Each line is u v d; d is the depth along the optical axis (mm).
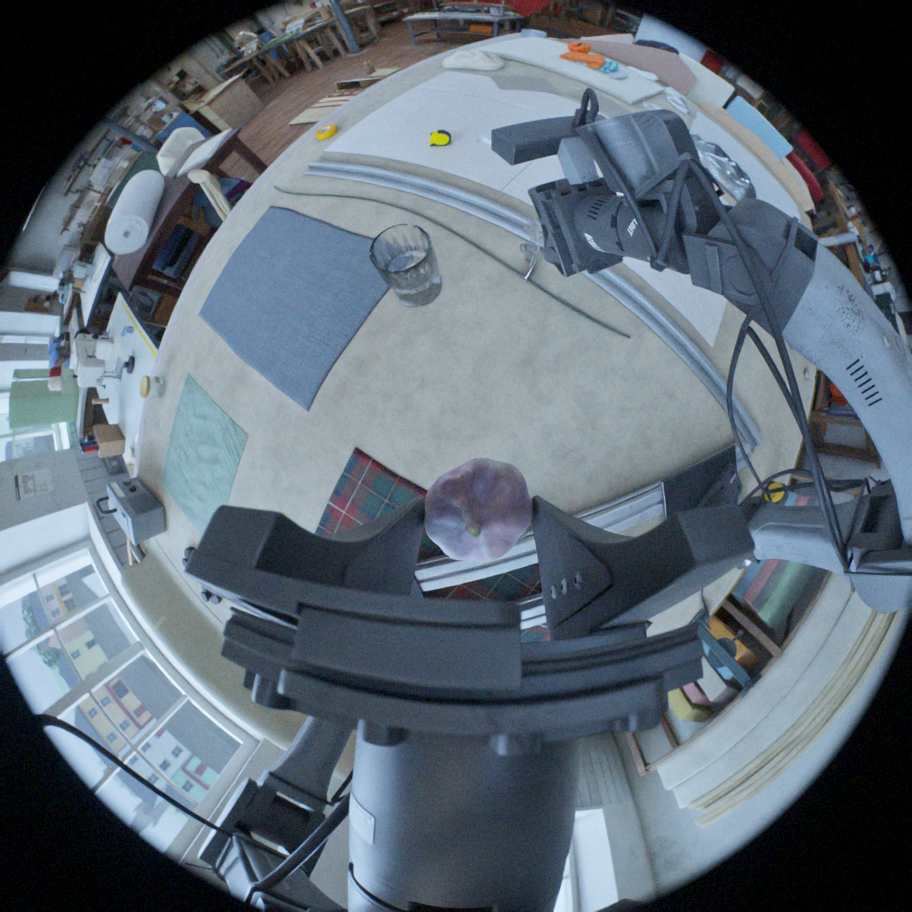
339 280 404
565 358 391
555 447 412
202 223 1246
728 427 367
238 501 487
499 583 450
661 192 78
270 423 454
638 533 415
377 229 386
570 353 389
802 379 304
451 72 260
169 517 536
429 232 380
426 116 318
